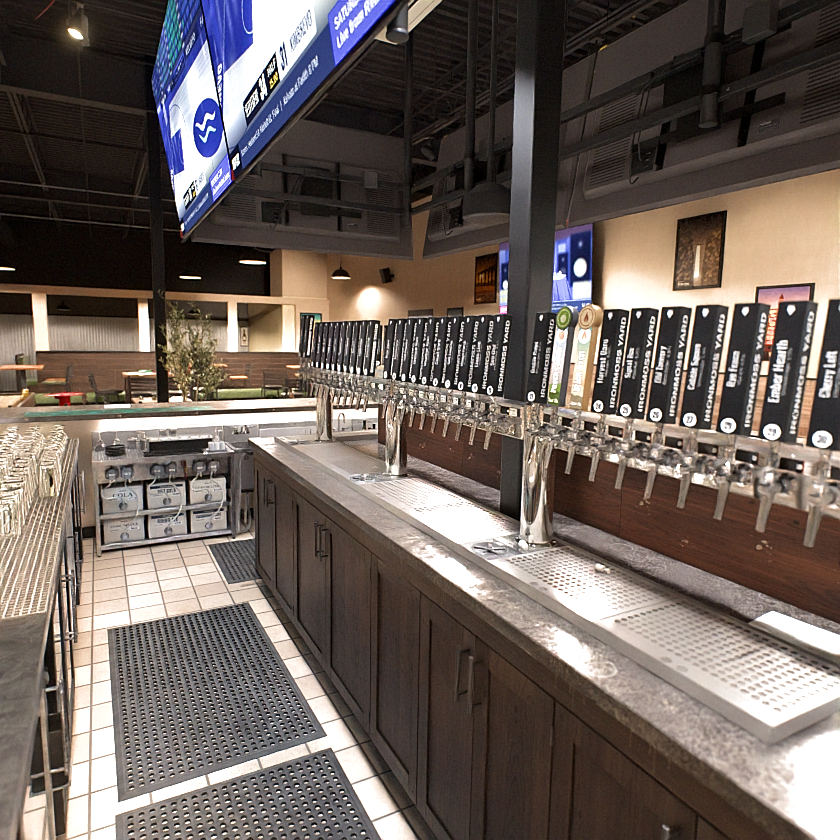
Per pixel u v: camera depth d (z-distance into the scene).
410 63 4.336
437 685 1.942
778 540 1.666
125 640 3.394
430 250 4.658
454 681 1.844
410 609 2.097
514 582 1.719
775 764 1.019
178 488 4.929
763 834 0.969
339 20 1.349
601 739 1.284
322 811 2.197
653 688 1.236
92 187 11.985
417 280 11.499
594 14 5.830
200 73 2.587
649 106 2.820
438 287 10.809
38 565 2.010
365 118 8.193
